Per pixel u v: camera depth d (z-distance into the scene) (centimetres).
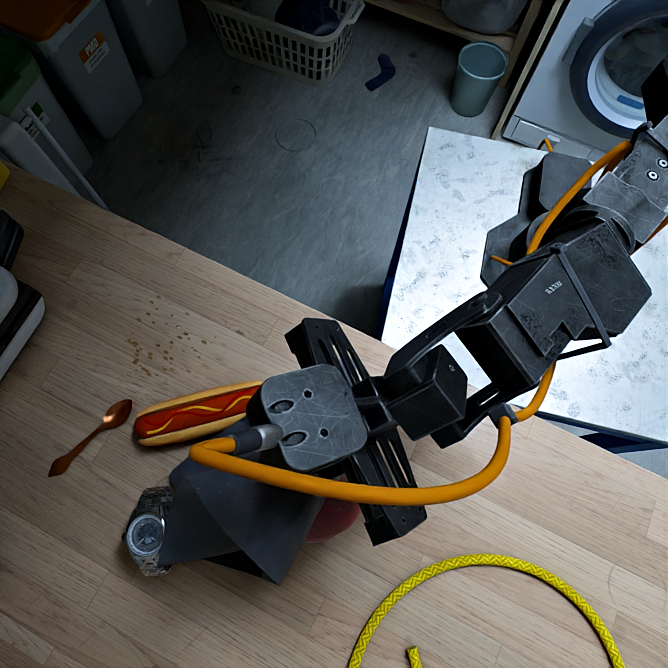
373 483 28.5
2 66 124.9
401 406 26.6
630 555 49.1
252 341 55.8
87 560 48.6
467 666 46.0
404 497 17.1
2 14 130.4
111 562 48.5
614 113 141.5
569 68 138.7
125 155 170.5
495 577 48.4
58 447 52.0
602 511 50.4
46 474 51.1
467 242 80.0
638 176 31.1
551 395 72.2
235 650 46.2
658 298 77.2
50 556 48.6
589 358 74.0
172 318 56.6
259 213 163.6
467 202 82.3
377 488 17.2
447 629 46.9
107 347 55.5
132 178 167.6
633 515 50.3
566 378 73.0
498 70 165.9
